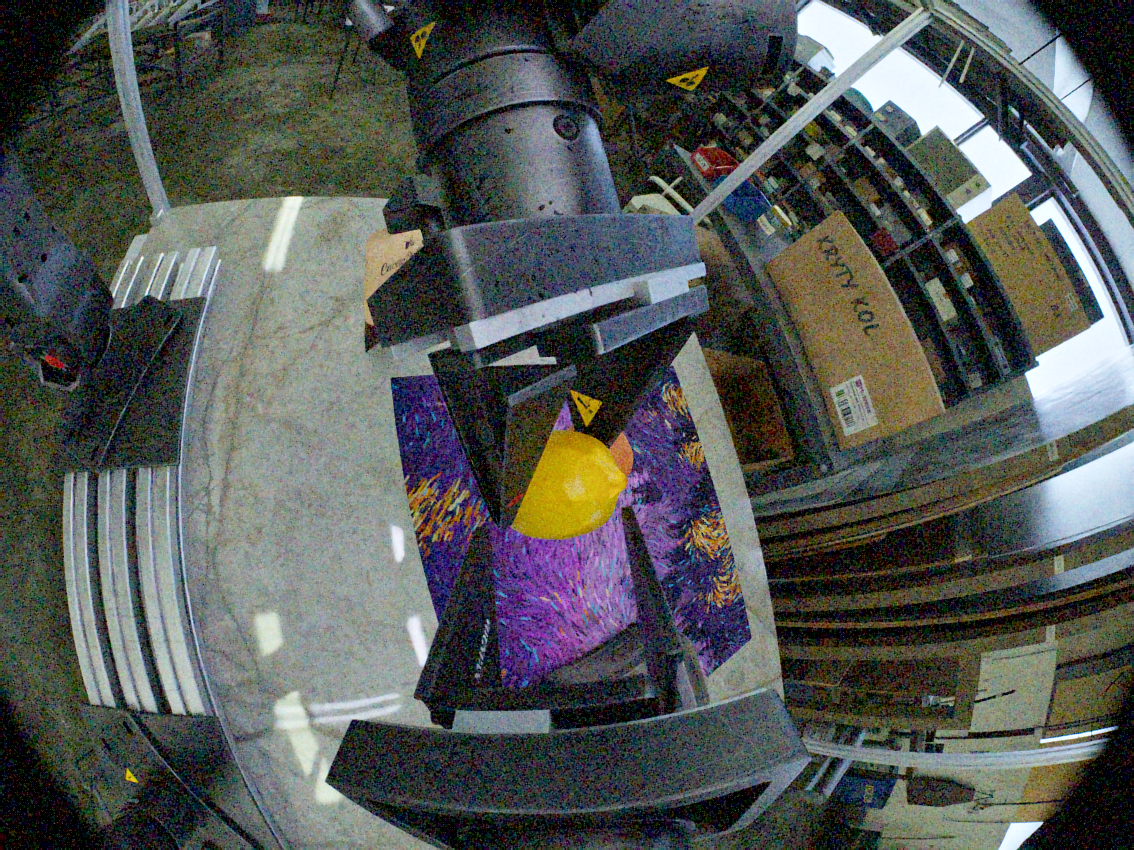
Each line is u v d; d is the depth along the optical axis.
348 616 0.271
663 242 0.099
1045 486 0.473
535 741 0.053
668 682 0.072
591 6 0.056
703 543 0.505
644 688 0.065
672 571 0.462
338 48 1.776
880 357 0.497
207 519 0.229
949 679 0.498
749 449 1.115
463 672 0.084
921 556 0.645
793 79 1.832
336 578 0.279
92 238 0.568
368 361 0.365
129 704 0.090
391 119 1.710
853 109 1.516
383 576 0.302
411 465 0.353
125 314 0.183
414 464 0.355
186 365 0.221
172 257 0.229
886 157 1.642
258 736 0.174
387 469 0.340
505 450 0.086
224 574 0.222
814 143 1.825
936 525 0.772
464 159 0.076
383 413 0.356
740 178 0.518
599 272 0.082
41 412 0.376
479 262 0.061
